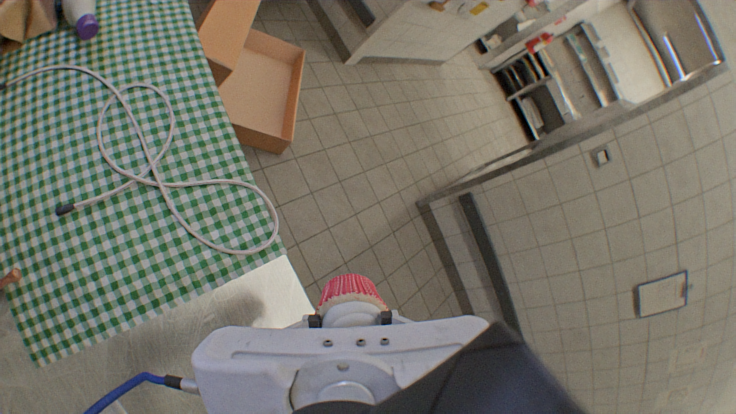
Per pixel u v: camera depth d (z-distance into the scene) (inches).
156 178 12.83
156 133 13.77
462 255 69.45
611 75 106.83
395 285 64.33
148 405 9.53
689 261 25.38
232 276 14.04
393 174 74.51
